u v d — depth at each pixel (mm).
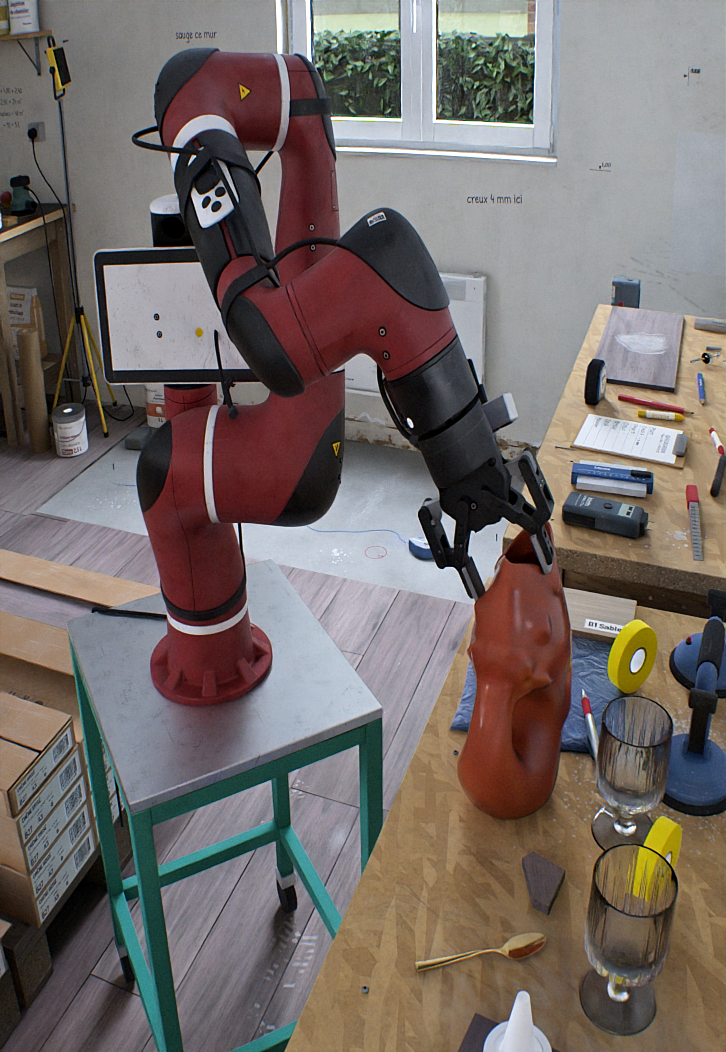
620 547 1501
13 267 4688
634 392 2045
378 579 3308
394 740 2592
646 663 1228
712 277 3447
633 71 3317
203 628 1475
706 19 3158
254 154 3996
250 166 1072
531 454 959
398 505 3752
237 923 2091
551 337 3768
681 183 3380
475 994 871
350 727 1448
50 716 1939
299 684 1518
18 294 4453
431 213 3790
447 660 2885
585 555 1493
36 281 4660
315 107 1210
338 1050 827
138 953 1753
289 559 3428
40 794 1849
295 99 1197
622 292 3066
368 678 2823
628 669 1210
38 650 2157
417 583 3282
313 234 1243
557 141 3593
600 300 3643
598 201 3522
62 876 1945
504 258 3737
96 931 2071
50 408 4679
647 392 2044
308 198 1235
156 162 4186
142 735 1422
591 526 1545
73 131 4296
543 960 899
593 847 1017
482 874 993
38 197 4491
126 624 1669
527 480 953
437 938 927
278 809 2006
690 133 3309
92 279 4525
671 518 1575
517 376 3876
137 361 1376
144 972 1717
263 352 924
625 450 1788
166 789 1326
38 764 1839
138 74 4076
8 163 4495
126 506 3807
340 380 1305
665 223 3452
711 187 3342
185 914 2113
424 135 3761
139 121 4150
